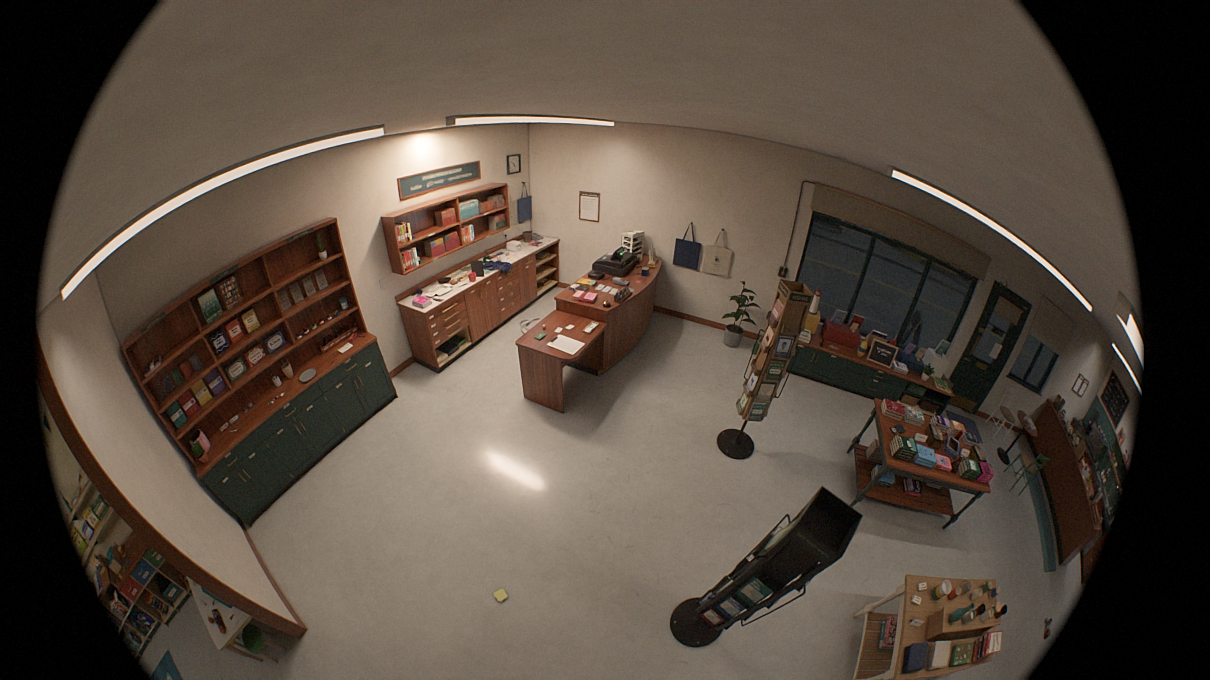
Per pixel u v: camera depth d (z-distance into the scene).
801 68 0.385
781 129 1.629
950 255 2.678
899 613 1.103
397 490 2.673
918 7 0.069
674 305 5.249
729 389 3.944
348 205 2.744
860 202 3.140
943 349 3.072
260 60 0.170
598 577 2.183
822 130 1.116
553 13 0.305
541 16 0.315
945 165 0.611
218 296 1.720
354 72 0.400
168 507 0.729
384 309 3.592
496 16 0.298
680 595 2.036
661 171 4.259
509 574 2.167
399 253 3.299
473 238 4.303
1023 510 1.464
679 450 3.210
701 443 3.276
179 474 1.137
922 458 1.895
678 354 4.513
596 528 2.536
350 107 0.737
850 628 1.504
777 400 3.771
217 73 0.126
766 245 4.108
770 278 4.305
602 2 0.268
